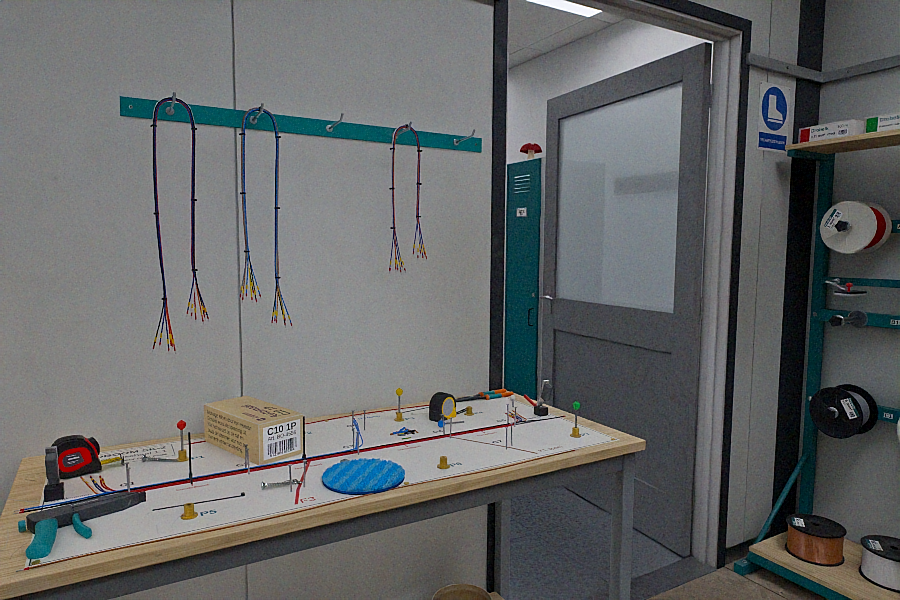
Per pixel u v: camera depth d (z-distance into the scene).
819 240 2.489
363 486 1.052
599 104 2.872
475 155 1.697
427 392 1.680
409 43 1.568
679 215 2.456
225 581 1.440
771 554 2.308
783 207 2.460
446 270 1.679
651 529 2.657
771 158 2.393
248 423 1.189
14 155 1.169
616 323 2.816
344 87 1.490
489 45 1.691
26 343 1.203
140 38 1.260
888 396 2.348
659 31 3.228
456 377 1.725
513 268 3.609
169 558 0.860
